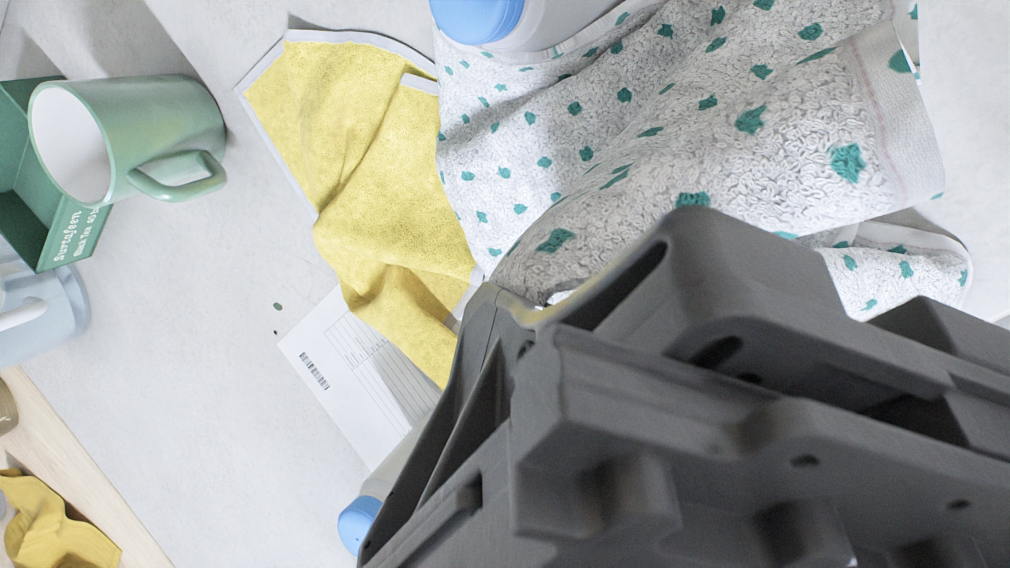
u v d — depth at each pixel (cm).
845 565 6.8
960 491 7.0
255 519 70.5
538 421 6.2
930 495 7.1
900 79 15.7
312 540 67.0
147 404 72.7
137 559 85.5
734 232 7.8
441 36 36.8
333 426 59.9
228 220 57.3
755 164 16.7
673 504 6.0
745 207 16.6
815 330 7.1
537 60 34.0
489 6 28.4
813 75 16.9
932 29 31.0
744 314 6.8
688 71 28.0
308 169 48.9
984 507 7.3
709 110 26.0
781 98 17.0
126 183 48.0
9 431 87.4
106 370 74.2
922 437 6.9
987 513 7.4
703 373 7.0
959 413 7.8
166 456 74.4
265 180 53.7
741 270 7.4
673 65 34.7
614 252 17.2
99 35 56.9
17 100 56.8
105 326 71.4
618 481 6.2
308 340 57.6
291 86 47.8
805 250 8.4
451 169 40.8
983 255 32.9
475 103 40.8
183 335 65.7
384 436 57.2
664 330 7.2
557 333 6.4
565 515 6.3
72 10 57.4
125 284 67.2
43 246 65.9
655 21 34.1
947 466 6.8
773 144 16.6
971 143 31.7
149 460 76.4
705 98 26.4
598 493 6.4
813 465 6.6
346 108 46.8
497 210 40.6
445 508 10.4
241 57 50.6
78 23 57.6
